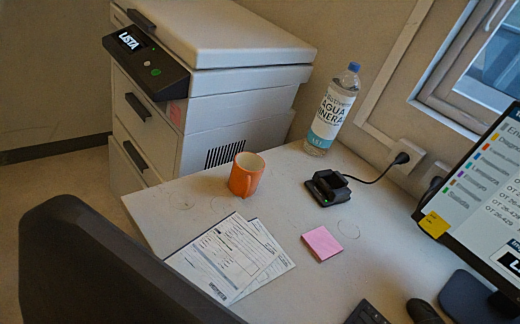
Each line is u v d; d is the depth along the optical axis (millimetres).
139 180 1184
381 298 638
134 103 1009
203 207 703
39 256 331
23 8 1200
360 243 749
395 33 898
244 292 565
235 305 543
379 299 635
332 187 864
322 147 978
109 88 1649
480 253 626
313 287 615
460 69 870
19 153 1547
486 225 611
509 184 573
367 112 1016
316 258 676
